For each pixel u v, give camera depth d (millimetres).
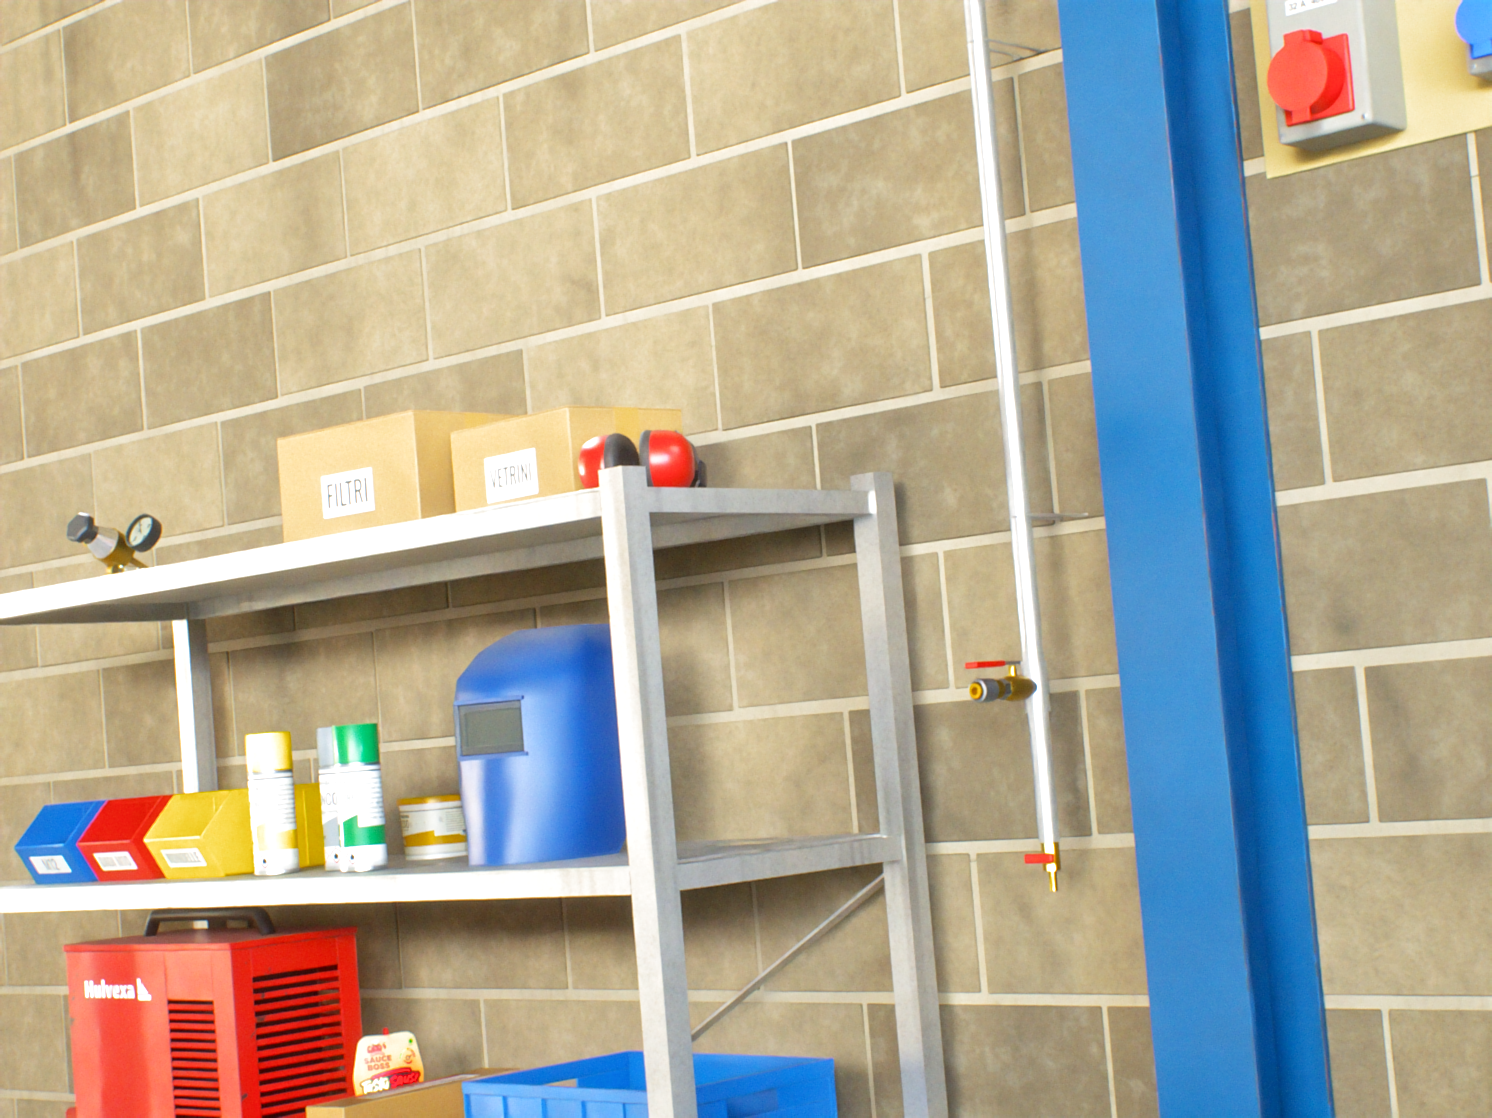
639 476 3185
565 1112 3392
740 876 3245
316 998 4035
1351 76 3009
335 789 3676
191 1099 4070
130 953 4107
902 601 3516
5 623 4310
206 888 3751
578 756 3511
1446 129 3023
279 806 3791
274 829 3785
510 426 3583
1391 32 3052
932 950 3485
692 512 3257
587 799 3514
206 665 4579
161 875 4029
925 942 3476
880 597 3492
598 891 3203
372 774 3663
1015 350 3316
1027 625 3288
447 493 3749
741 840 3655
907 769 3487
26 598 4065
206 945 3966
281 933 4048
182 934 4239
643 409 3583
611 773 3549
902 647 3506
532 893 3283
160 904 3828
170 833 4010
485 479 3625
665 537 3773
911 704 3507
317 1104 3742
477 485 3639
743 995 3721
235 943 3935
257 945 3963
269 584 4307
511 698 3503
